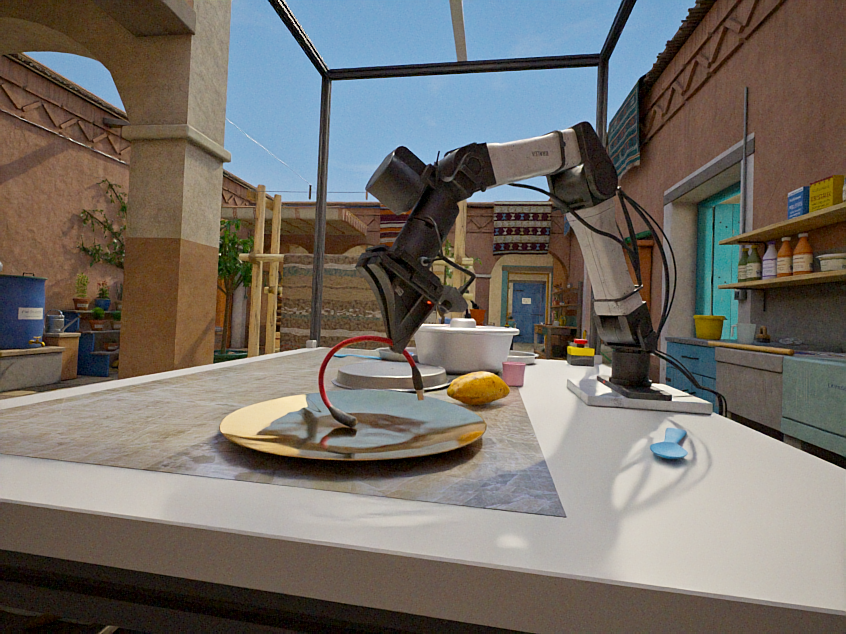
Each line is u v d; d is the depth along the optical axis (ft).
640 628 0.721
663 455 1.344
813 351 6.235
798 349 6.819
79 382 15.328
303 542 0.823
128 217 6.704
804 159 7.694
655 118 14.524
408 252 1.655
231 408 1.849
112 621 0.923
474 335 3.042
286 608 0.859
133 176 6.716
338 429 1.570
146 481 1.064
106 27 6.862
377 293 1.703
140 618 0.912
